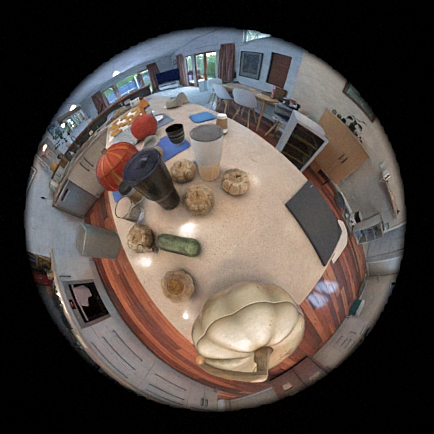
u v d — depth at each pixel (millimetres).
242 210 381
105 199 1418
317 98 589
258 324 120
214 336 125
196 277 325
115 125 639
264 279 319
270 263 333
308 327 832
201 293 311
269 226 365
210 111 581
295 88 739
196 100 2343
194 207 328
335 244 324
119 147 280
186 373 620
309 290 294
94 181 1126
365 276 837
